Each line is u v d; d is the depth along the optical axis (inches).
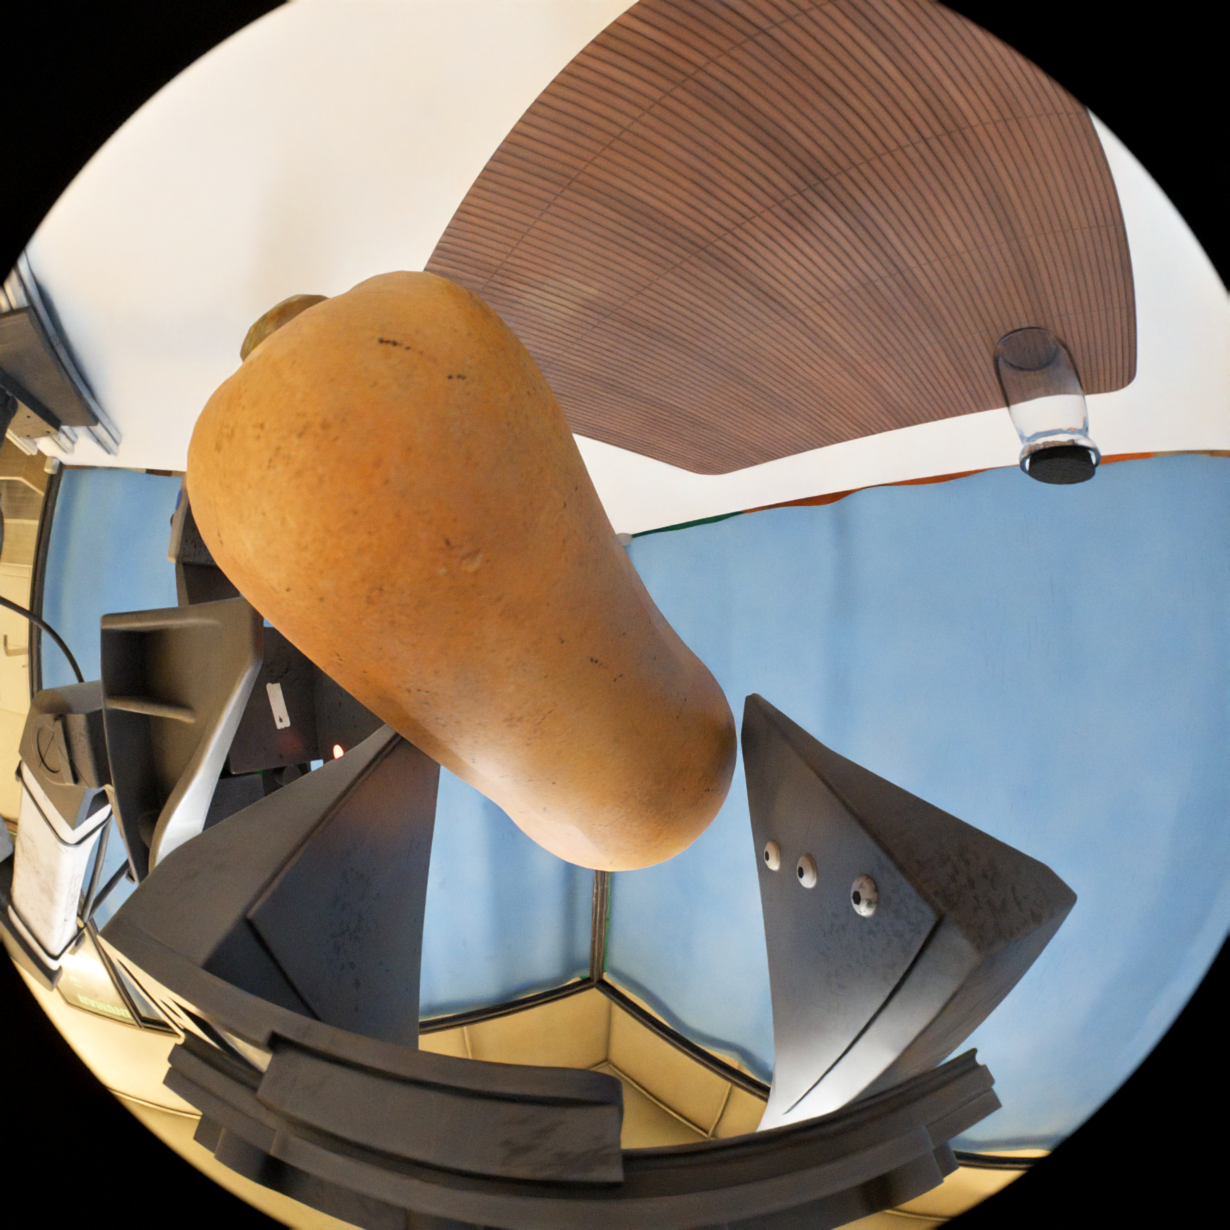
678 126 3.91
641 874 28.77
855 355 9.16
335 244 5.83
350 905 2.12
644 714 3.01
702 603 26.70
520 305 8.52
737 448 15.73
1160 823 6.41
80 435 8.94
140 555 15.13
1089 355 5.56
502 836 26.63
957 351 7.79
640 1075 60.68
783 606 22.17
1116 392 6.19
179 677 3.09
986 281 5.28
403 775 3.09
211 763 2.89
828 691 20.39
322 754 6.07
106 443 9.32
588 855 3.58
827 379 10.48
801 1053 2.13
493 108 3.53
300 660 6.02
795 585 21.92
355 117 3.04
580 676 2.50
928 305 6.65
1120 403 6.47
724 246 6.48
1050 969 8.35
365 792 2.52
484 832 25.71
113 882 6.41
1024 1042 7.38
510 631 2.11
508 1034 56.54
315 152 3.46
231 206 3.78
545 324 9.26
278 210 4.43
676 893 25.96
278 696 5.57
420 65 2.41
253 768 4.99
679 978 24.25
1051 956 8.63
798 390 11.30
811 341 9.00
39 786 3.40
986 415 10.19
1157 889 5.44
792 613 21.92
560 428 2.16
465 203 5.44
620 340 9.87
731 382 11.39
